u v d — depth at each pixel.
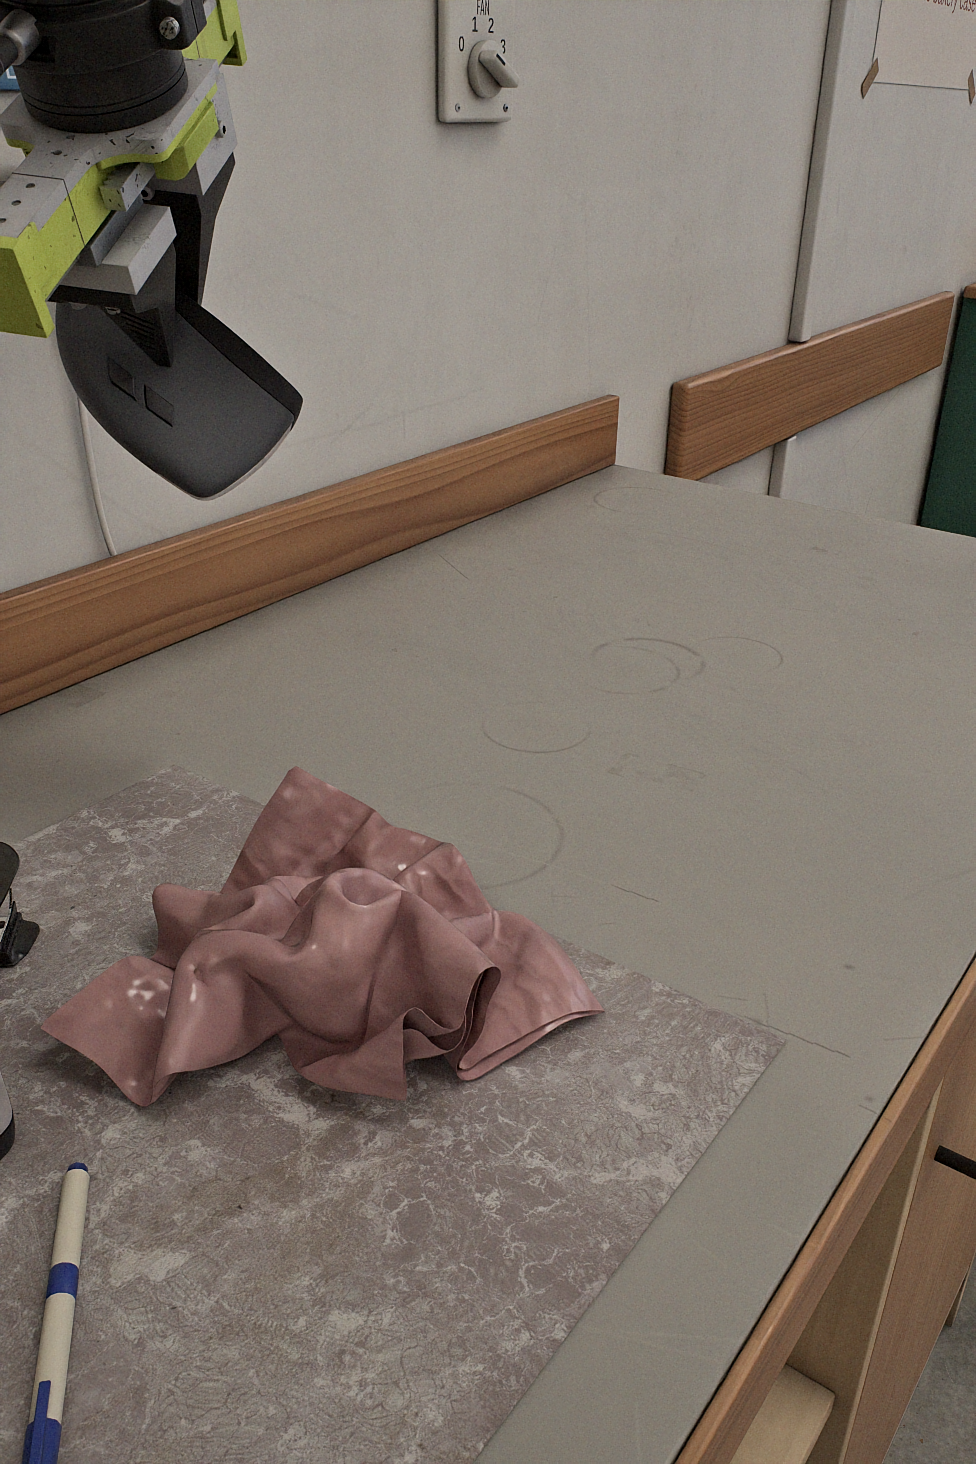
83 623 0.756
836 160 1.504
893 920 0.561
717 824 0.632
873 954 0.538
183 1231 0.401
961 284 2.065
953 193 1.895
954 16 1.679
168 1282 0.384
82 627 0.756
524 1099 0.456
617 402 1.210
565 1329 0.371
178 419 0.497
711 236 1.301
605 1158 0.431
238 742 0.703
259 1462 0.334
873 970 0.529
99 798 0.645
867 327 1.700
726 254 1.341
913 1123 0.493
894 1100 0.460
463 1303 0.379
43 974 0.515
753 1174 0.427
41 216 0.377
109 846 0.603
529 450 1.107
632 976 0.521
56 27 0.368
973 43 1.770
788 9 1.292
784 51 1.312
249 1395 0.351
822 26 1.368
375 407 0.942
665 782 0.670
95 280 0.421
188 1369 0.358
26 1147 0.431
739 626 0.869
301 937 0.457
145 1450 0.336
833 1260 0.427
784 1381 0.783
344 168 0.843
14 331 0.391
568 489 1.162
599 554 1.000
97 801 0.642
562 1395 0.354
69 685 0.762
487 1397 0.352
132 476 0.773
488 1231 0.403
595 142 1.077
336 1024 0.455
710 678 0.791
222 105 0.459
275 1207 0.410
